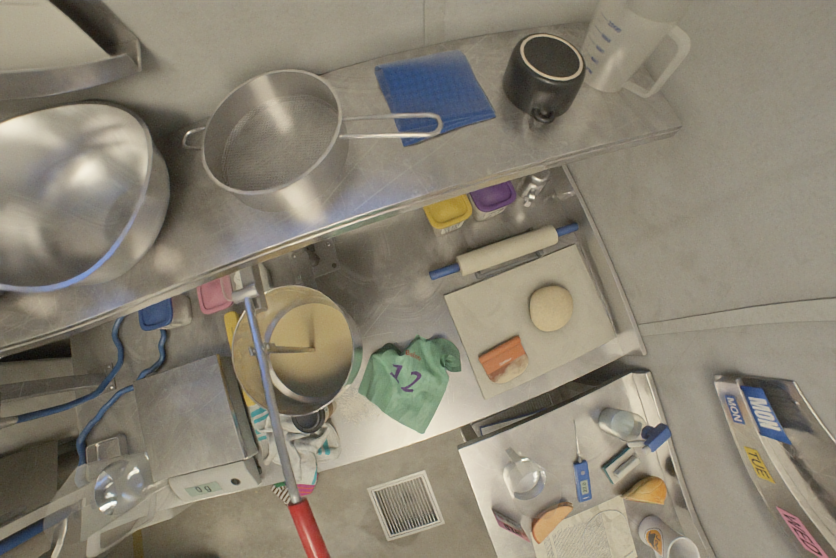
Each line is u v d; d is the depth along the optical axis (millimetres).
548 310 867
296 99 474
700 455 675
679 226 593
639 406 860
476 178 450
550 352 896
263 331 655
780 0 336
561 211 1003
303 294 646
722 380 545
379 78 473
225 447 748
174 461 732
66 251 384
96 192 419
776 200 391
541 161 461
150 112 413
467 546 1542
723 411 582
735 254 480
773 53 349
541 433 845
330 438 851
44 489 841
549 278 940
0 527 607
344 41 444
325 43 435
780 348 440
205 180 445
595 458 829
